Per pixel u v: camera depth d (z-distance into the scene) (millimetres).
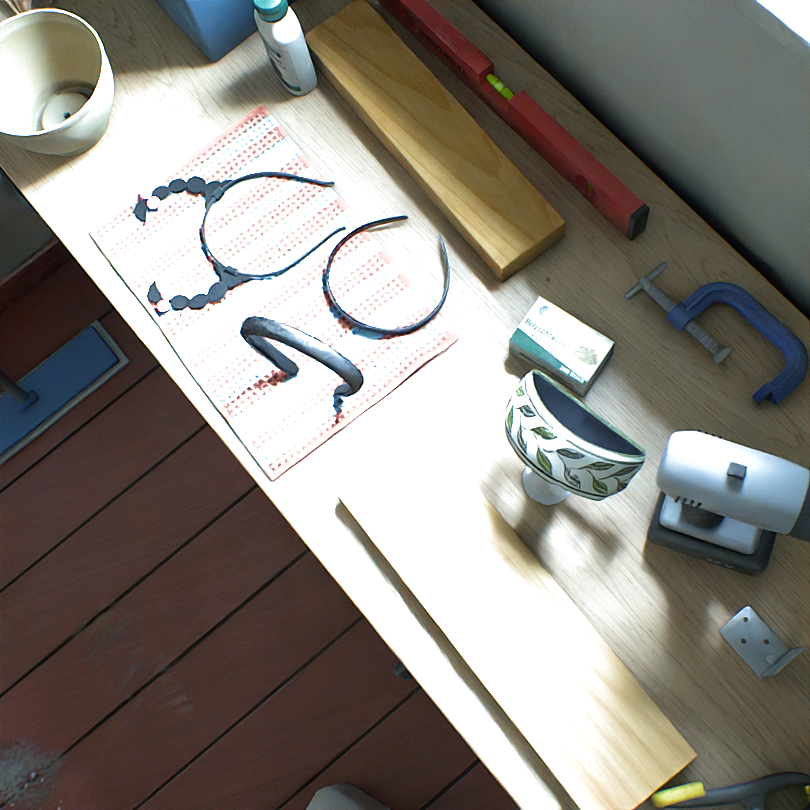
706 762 1070
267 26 1215
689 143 1172
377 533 1149
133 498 2155
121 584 2110
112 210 1308
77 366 2219
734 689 1086
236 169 1301
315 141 1305
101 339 2230
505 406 1191
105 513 2153
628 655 1106
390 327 1226
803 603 1102
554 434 1036
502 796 1933
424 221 1261
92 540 2141
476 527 1139
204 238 1272
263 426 1210
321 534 1173
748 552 1063
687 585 1118
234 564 2098
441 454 1165
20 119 1328
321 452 1198
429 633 1133
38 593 2123
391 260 1249
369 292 1240
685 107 1127
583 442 1031
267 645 2049
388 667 2014
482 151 1235
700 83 1072
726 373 1175
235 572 2093
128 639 2079
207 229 1284
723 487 925
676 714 1086
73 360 2223
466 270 1239
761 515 924
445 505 1149
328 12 1352
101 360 2217
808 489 914
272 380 1224
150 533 2132
